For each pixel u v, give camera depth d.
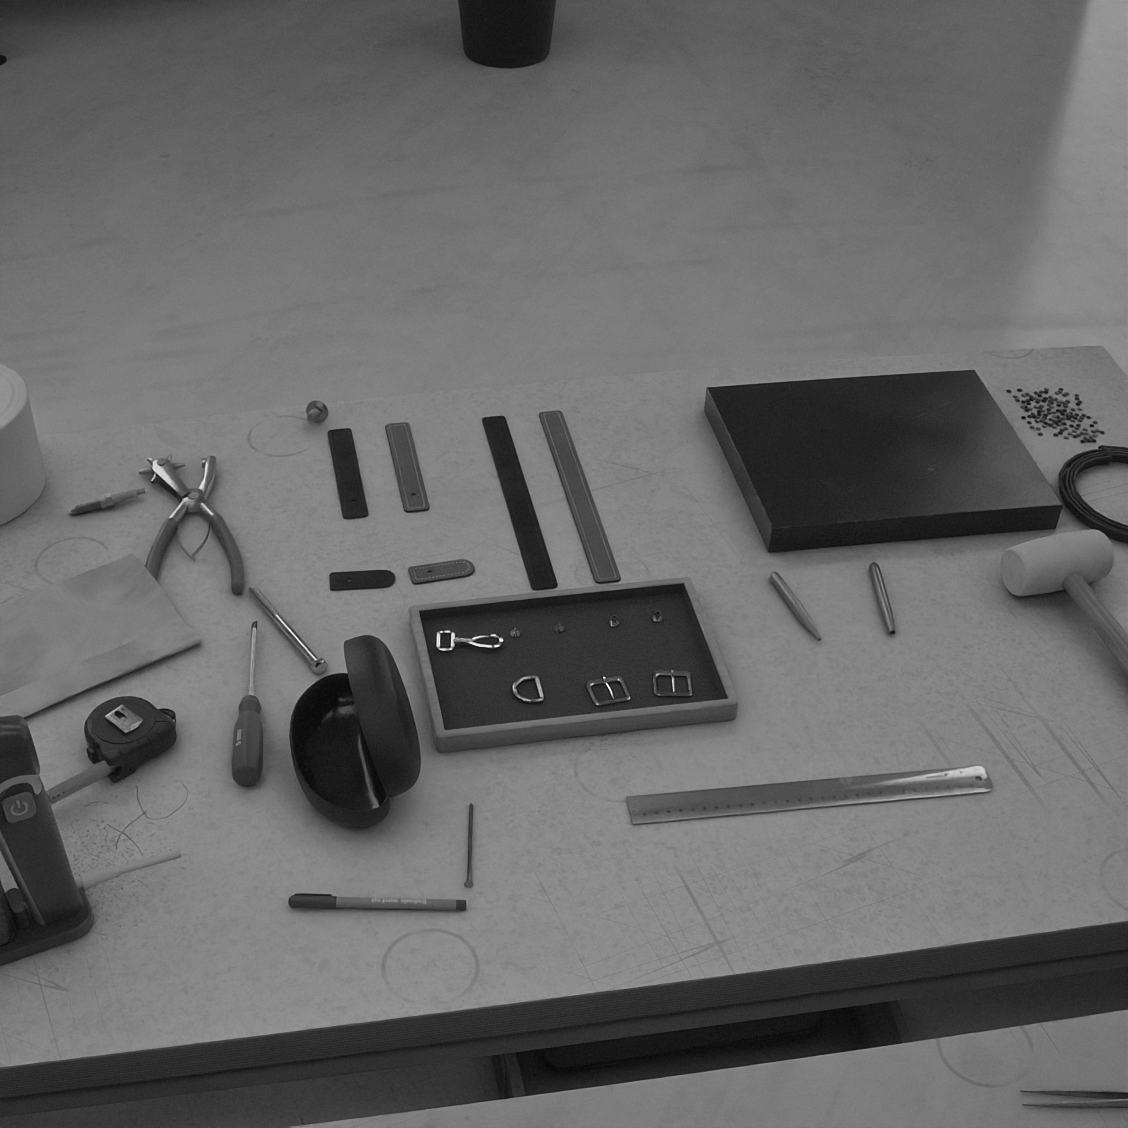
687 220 3.465
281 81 3.967
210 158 3.707
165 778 1.407
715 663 1.449
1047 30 4.173
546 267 3.346
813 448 1.628
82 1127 1.735
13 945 1.283
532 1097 1.199
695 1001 1.281
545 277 3.320
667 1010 1.286
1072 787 1.374
